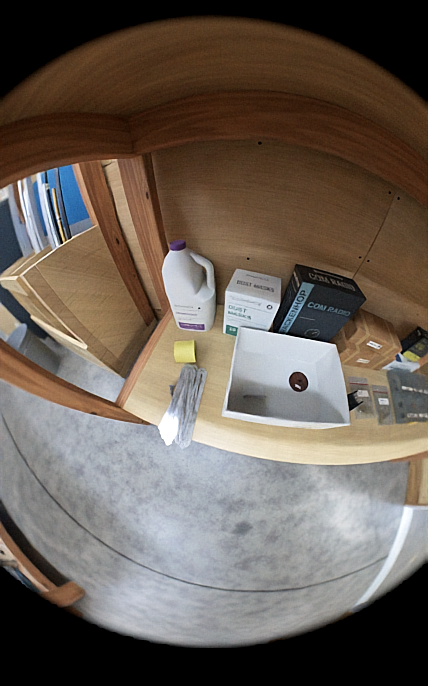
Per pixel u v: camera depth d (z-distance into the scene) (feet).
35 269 0.728
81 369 2.288
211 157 0.809
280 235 1.198
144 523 0.959
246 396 1.230
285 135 0.380
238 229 1.280
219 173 0.909
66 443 1.459
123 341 2.084
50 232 1.031
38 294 0.811
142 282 2.257
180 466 1.482
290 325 1.428
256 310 1.291
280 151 0.645
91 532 0.679
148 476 1.373
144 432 1.731
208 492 1.281
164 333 1.760
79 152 0.303
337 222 0.899
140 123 0.402
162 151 0.798
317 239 1.092
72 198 1.072
